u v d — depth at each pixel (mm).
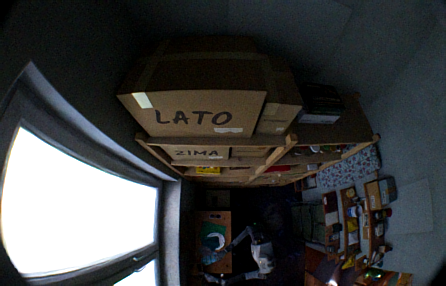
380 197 683
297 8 458
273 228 2128
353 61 653
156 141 655
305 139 691
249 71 443
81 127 369
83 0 183
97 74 356
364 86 822
